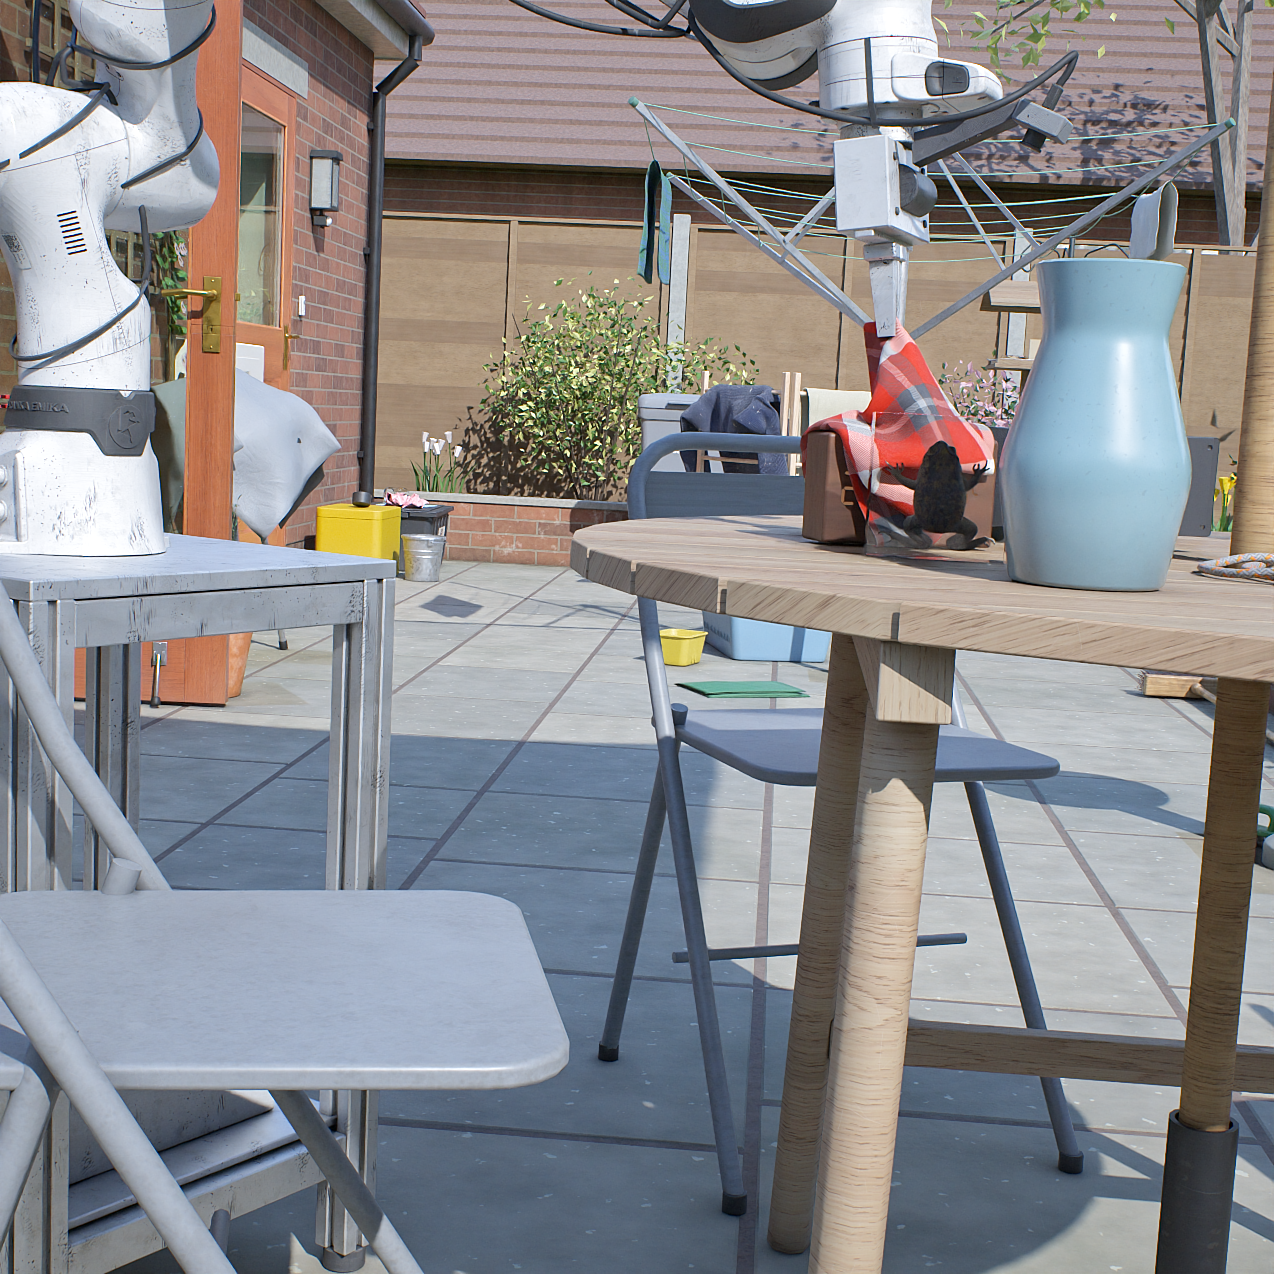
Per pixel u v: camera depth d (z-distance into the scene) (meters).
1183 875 3.448
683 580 1.092
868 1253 1.059
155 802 3.634
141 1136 0.972
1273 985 2.782
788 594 1.019
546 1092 2.206
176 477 5.290
